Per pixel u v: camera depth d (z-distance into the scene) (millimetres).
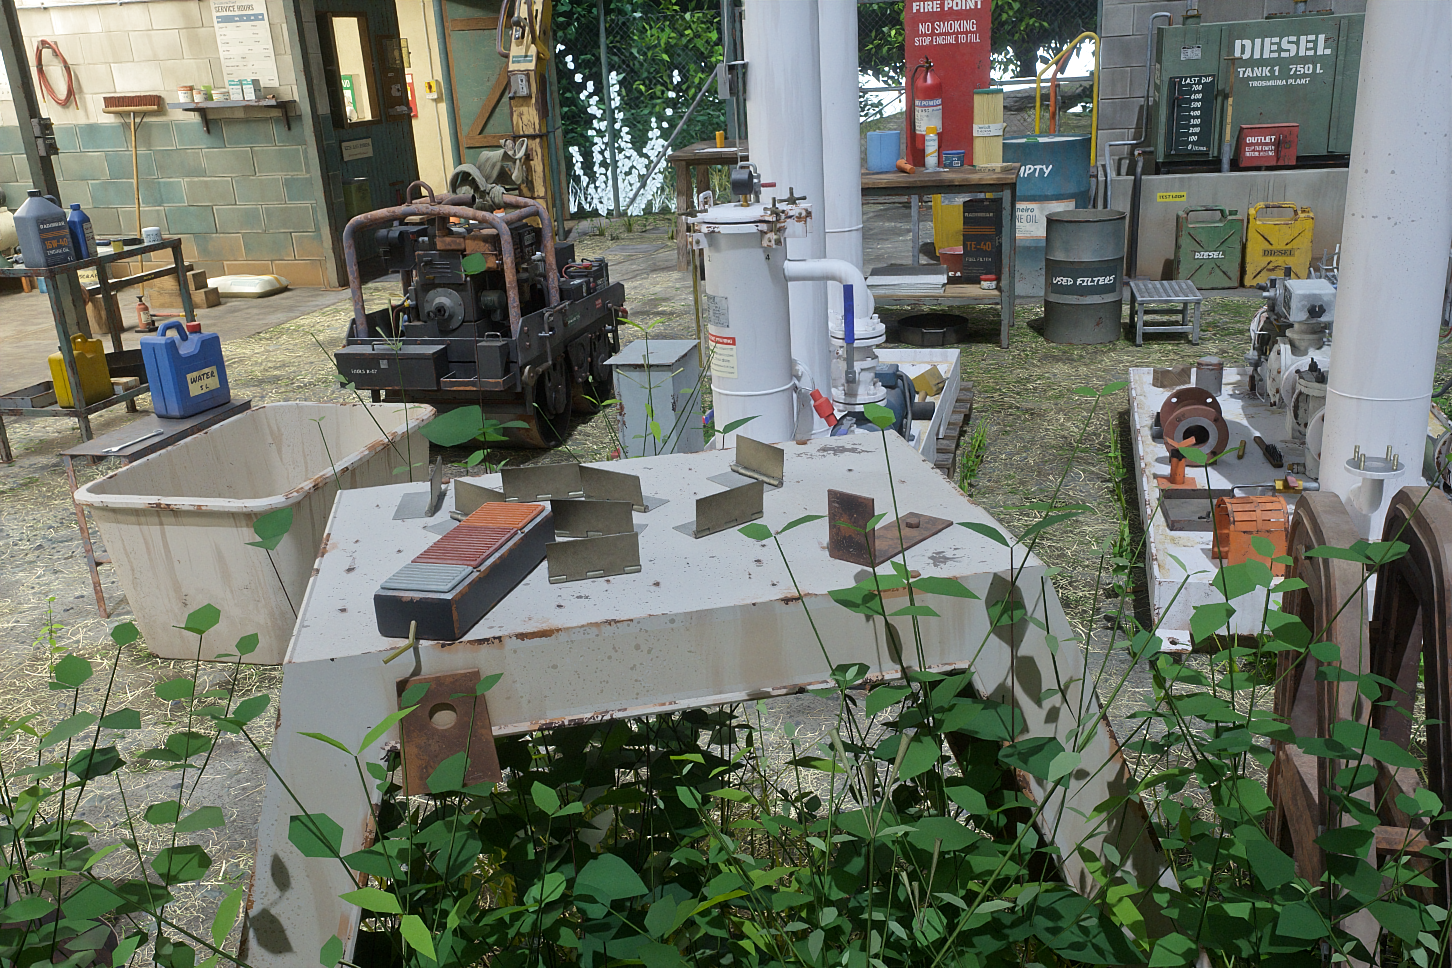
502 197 5186
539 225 5976
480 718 1315
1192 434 4200
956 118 7789
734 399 3614
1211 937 1310
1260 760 1329
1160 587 3239
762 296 3515
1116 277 6455
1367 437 3206
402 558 1518
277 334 7946
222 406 4184
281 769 1300
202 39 9115
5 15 6471
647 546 1510
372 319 5228
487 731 1321
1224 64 7736
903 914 1269
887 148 6749
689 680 1354
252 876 1330
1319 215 7612
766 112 3905
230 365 7187
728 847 1069
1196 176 7703
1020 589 1394
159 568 3496
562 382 5348
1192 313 7062
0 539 4666
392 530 1611
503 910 1215
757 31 3842
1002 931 1347
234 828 2808
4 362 7554
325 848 1053
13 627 3911
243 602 3478
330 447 4253
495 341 4886
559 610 1351
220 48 9097
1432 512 1785
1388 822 1942
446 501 1705
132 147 9526
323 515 3548
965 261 6776
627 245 10651
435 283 5032
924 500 1604
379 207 10884
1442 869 1662
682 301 8246
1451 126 2960
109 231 9802
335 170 9287
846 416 3708
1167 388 4969
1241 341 6403
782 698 3212
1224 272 7548
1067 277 6451
